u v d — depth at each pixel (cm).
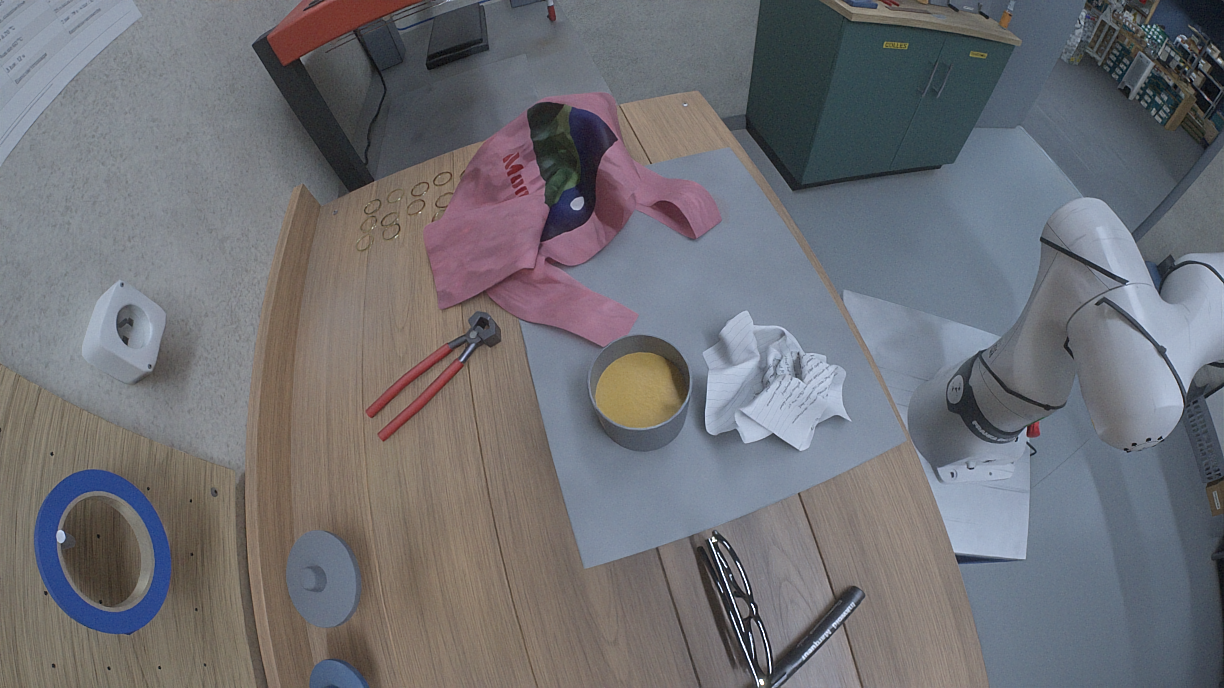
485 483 39.4
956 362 57.5
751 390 40.5
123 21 15.0
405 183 59.4
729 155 55.5
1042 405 32.1
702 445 39.2
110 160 18.9
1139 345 18.2
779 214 50.8
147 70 21.3
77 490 11.5
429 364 44.0
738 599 33.3
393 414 43.0
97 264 18.5
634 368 38.4
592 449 39.7
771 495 36.6
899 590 31.7
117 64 16.5
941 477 49.6
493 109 73.8
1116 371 20.0
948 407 45.9
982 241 155.6
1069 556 95.0
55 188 12.5
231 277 38.9
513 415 42.1
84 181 15.9
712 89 167.3
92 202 17.3
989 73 114.7
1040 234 156.5
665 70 154.0
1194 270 15.7
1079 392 120.6
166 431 25.2
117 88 17.6
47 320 12.8
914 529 34.0
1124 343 19.5
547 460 40.0
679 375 37.8
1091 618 81.6
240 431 36.0
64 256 14.5
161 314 24.2
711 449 38.9
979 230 158.4
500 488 39.1
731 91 170.1
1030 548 100.3
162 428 24.8
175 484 23.6
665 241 49.4
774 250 47.9
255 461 35.2
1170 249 106.7
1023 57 140.9
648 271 47.7
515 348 45.3
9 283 8.7
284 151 52.6
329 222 57.9
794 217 164.7
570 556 36.0
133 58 18.5
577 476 38.8
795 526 35.6
